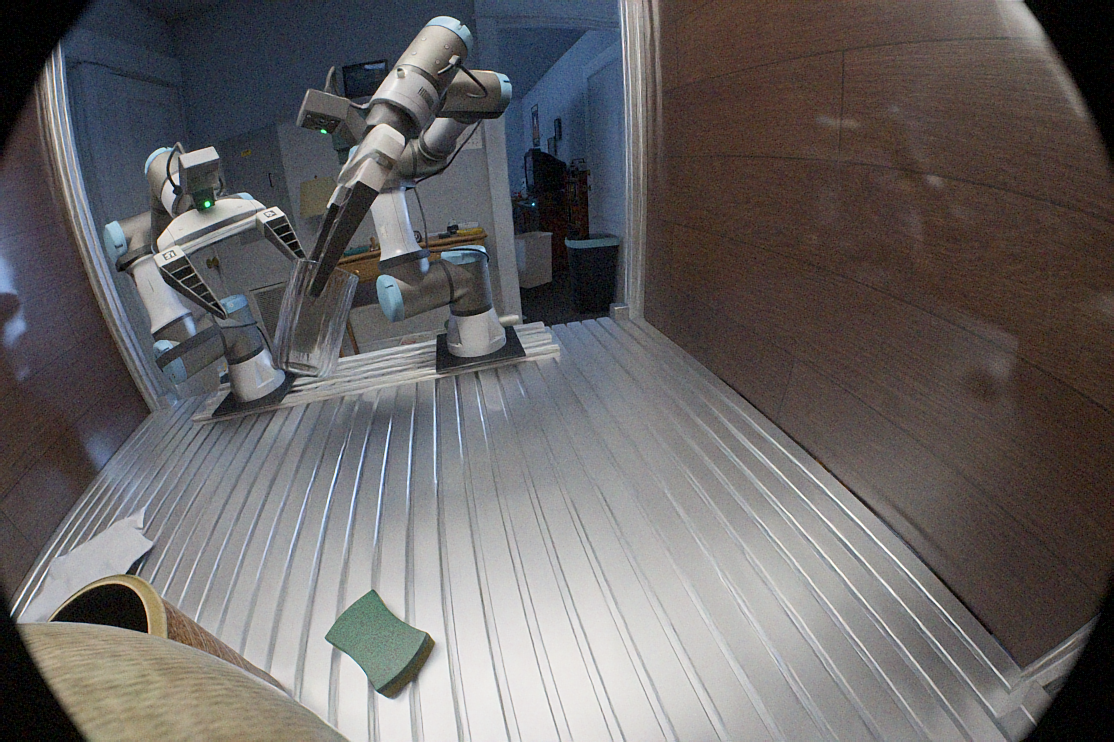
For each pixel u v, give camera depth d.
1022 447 0.182
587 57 2.790
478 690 0.250
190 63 1.129
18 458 0.256
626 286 0.902
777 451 0.478
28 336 0.302
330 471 0.493
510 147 5.897
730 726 0.204
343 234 0.266
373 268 1.783
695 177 0.598
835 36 0.259
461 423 0.607
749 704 0.216
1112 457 0.098
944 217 0.228
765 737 0.189
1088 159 0.085
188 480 0.459
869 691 0.193
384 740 0.204
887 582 0.277
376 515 0.424
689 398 0.610
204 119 1.328
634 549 0.372
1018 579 0.169
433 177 1.931
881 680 0.201
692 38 0.475
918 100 0.209
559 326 0.905
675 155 0.635
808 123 0.346
